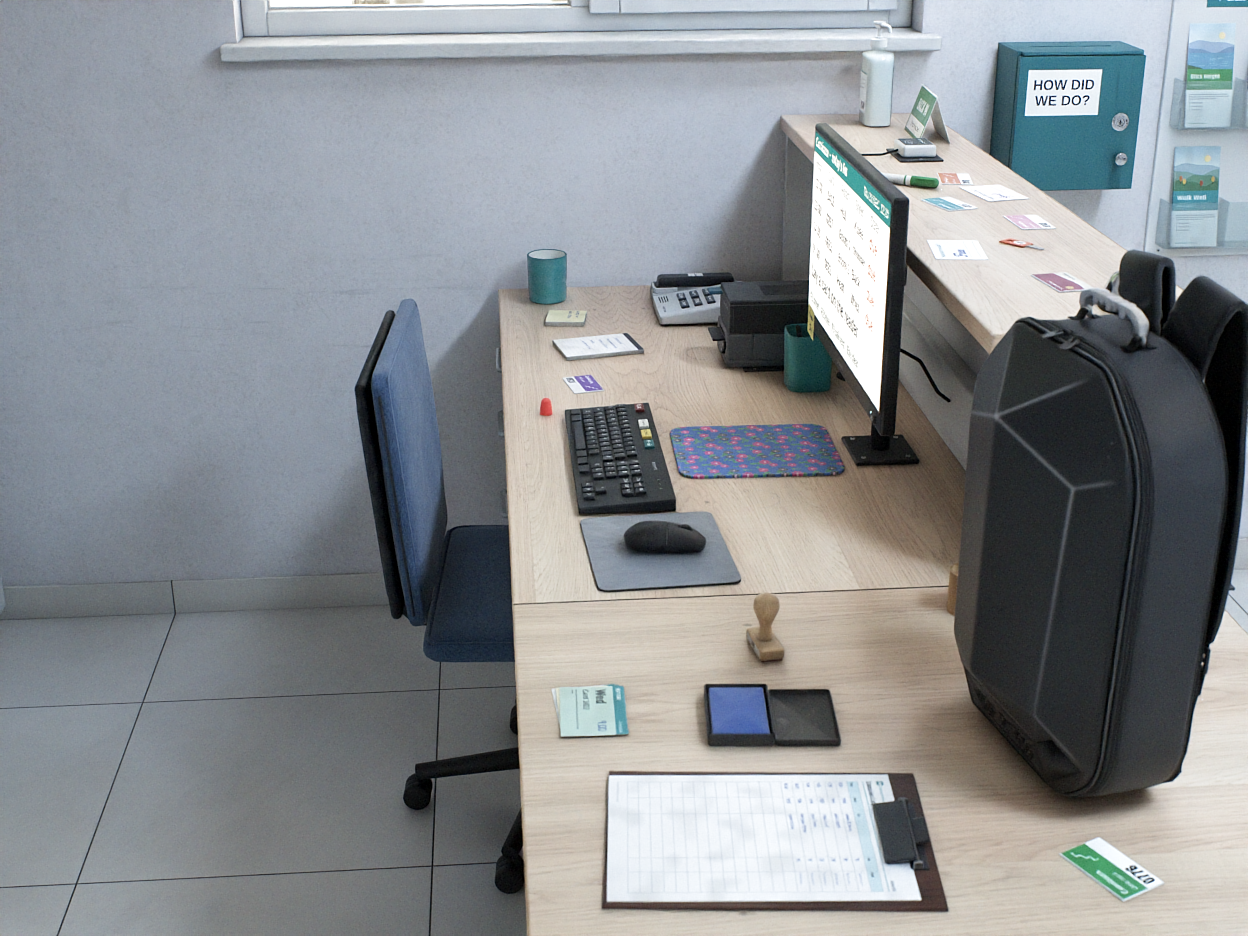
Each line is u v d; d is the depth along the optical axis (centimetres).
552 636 199.1
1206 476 148.1
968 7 329.4
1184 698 156.8
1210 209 345.9
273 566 363.3
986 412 162.3
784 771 171.3
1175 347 154.0
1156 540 148.5
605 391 281.5
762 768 171.9
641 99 330.9
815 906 149.7
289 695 331.1
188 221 332.4
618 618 203.5
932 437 260.8
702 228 342.2
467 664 342.9
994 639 164.4
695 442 257.9
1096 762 158.4
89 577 360.5
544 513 233.5
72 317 337.9
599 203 338.3
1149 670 154.3
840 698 185.2
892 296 217.0
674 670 191.3
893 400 222.7
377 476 249.6
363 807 294.2
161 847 282.9
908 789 167.4
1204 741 176.4
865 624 201.8
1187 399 149.5
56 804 295.1
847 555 220.2
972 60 333.6
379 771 305.1
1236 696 185.2
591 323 318.0
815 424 265.1
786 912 149.5
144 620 361.6
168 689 333.4
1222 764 172.1
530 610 205.5
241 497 356.4
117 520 355.9
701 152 336.1
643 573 214.4
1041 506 154.7
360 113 327.1
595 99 330.1
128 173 327.7
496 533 293.5
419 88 326.3
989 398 163.1
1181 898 151.1
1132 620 151.8
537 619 203.3
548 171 334.9
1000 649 163.9
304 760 308.7
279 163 329.5
